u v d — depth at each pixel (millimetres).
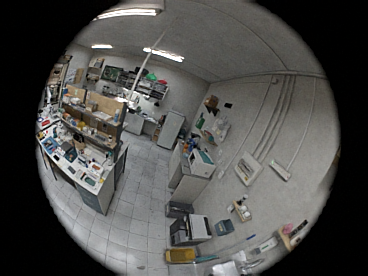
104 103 978
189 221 1207
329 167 195
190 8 469
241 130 1540
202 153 2017
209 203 1555
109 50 2442
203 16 581
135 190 1861
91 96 897
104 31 856
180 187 1801
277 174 752
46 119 593
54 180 599
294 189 498
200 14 554
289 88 764
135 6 358
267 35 430
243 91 1748
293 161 619
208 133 2218
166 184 2461
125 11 383
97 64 2546
